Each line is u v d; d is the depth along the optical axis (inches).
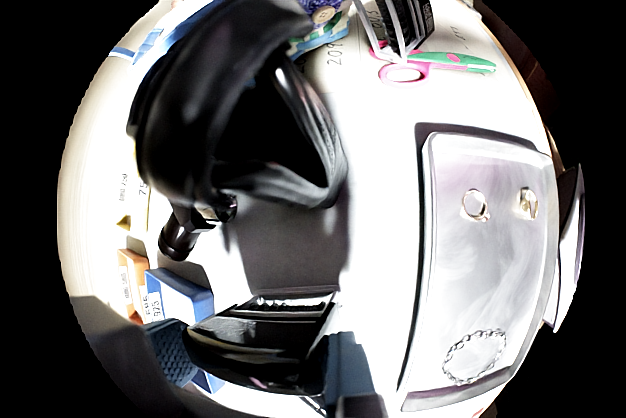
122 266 7.96
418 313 4.21
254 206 5.92
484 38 3.69
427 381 3.99
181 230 5.26
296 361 2.14
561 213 3.60
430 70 4.62
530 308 3.10
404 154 4.83
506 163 3.80
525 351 2.37
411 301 4.57
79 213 4.93
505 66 3.54
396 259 4.76
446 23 4.27
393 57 4.42
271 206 5.76
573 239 2.19
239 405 5.93
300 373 2.05
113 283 7.92
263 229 5.79
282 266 5.57
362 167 5.12
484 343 3.60
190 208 5.00
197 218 5.20
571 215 2.52
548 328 17.12
